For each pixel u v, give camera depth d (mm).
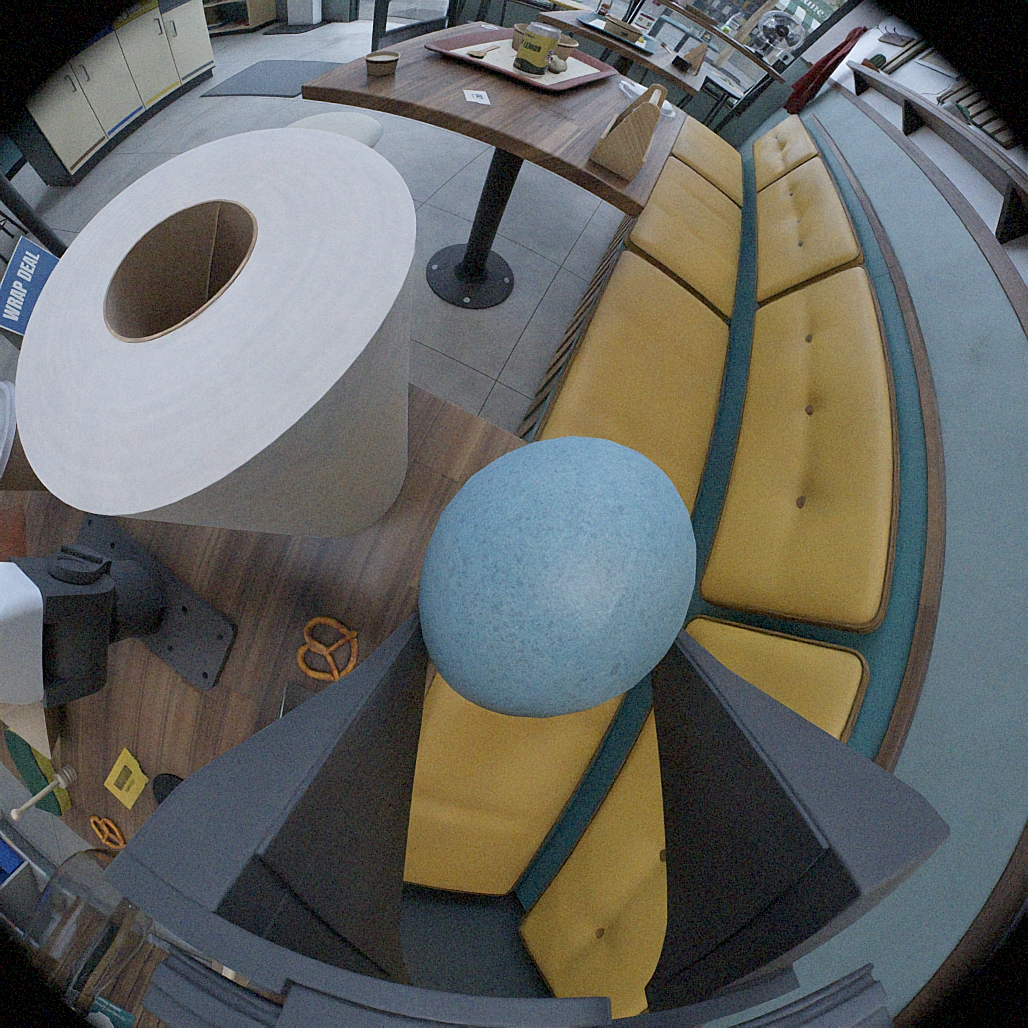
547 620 55
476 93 319
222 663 232
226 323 55
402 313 77
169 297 69
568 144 354
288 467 74
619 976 271
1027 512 149
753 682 416
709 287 777
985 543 211
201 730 228
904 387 356
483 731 589
